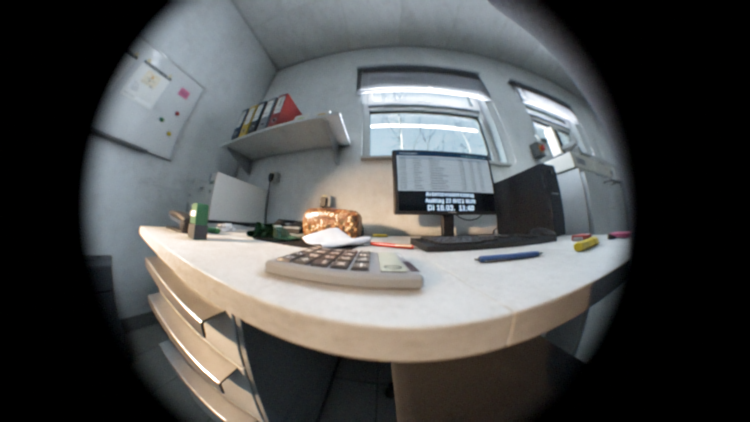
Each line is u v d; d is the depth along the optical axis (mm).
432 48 1004
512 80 736
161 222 455
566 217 266
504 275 89
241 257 139
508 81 782
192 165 652
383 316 61
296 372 177
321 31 914
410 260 186
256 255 160
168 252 93
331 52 1179
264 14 611
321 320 58
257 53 934
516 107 749
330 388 346
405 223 775
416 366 185
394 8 666
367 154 979
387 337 51
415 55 1008
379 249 288
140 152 298
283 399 119
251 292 69
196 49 387
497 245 219
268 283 88
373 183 843
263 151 933
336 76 1087
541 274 68
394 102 1002
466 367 152
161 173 444
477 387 103
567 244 131
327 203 810
